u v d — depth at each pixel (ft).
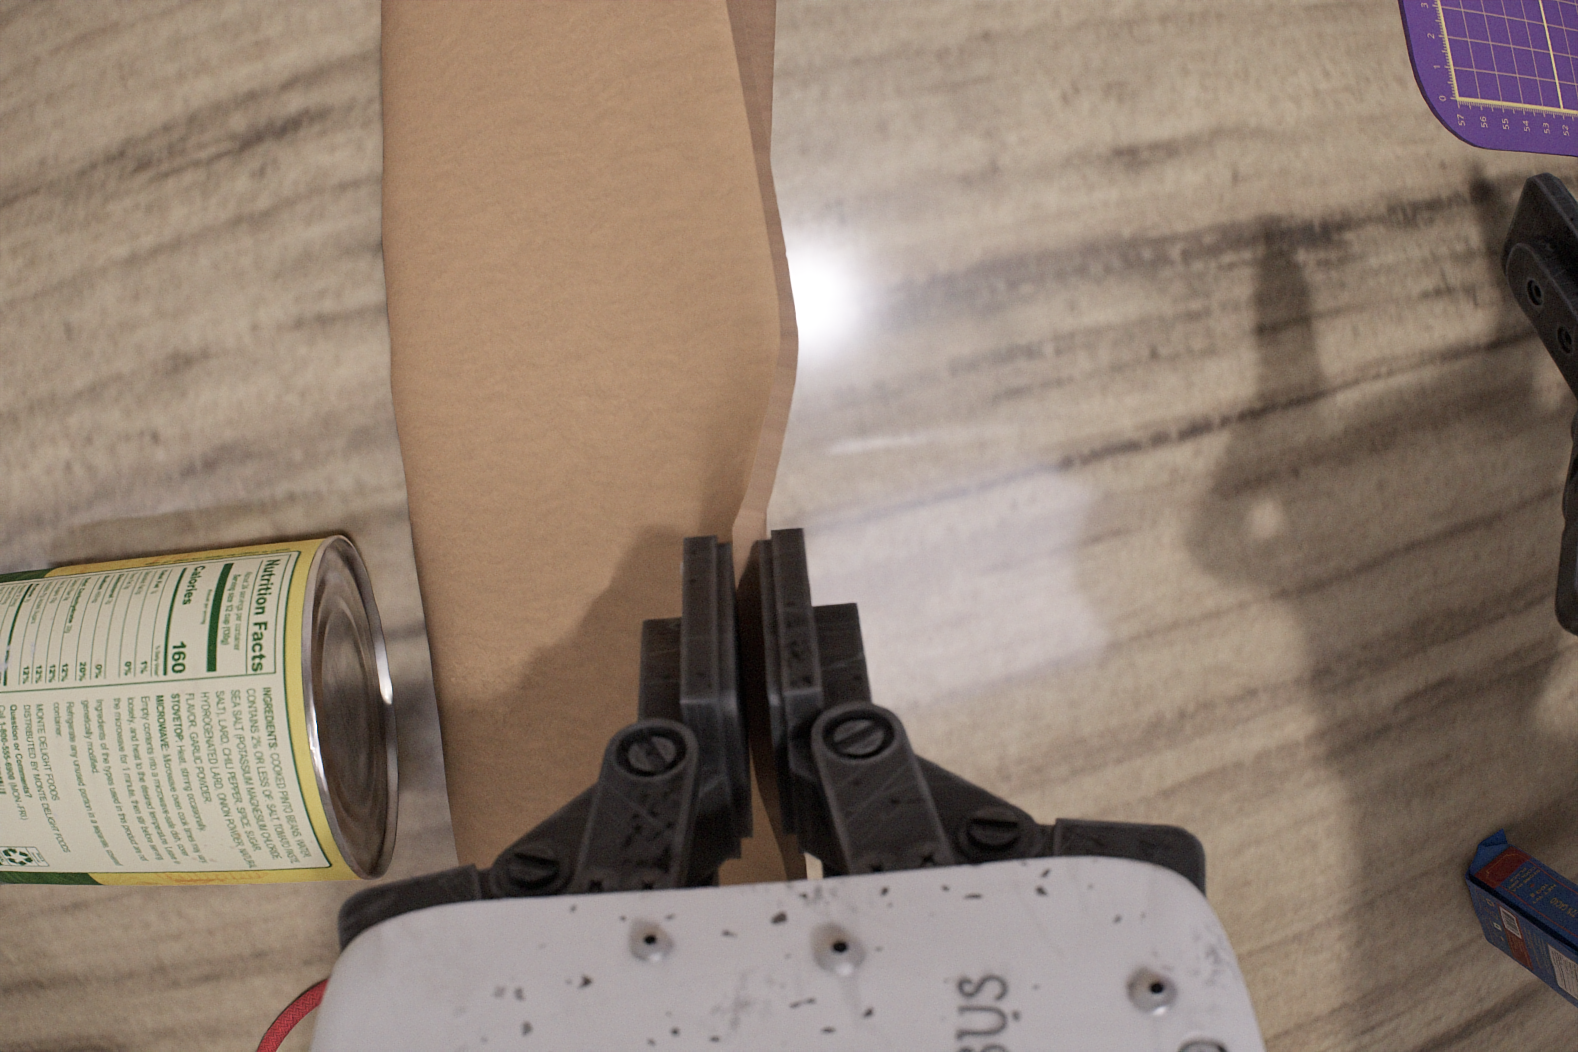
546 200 0.712
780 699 0.541
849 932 0.403
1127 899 0.408
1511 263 0.701
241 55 0.892
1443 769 1.128
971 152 0.984
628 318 0.709
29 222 0.882
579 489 0.770
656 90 0.643
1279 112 1.015
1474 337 1.071
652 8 0.629
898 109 0.972
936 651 1.035
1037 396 1.018
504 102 0.706
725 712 0.541
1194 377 1.035
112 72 0.875
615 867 0.466
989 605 1.036
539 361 0.758
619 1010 0.377
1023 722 1.054
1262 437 1.051
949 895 0.416
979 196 0.990
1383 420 1.066
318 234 0.924
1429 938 1.158
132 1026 0.983
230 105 0.897
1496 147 1.040
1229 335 1.034
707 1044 0.362
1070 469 1.030
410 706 0.983
